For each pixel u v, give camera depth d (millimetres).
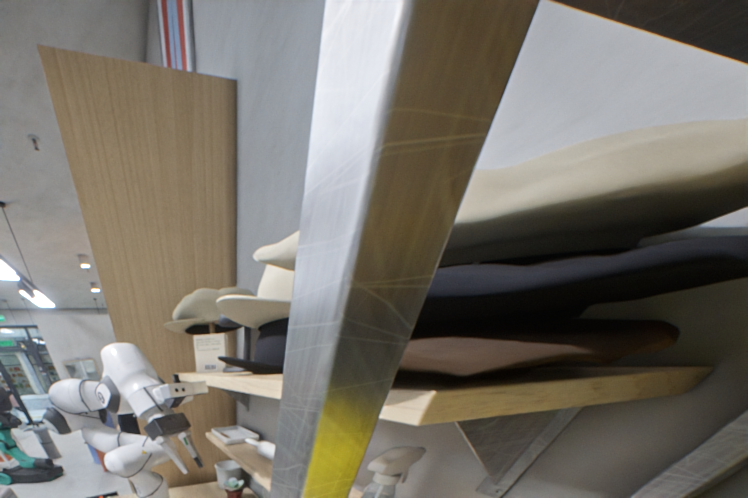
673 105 181
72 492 2898
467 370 133
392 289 51
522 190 130
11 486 3140
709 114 172
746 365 179
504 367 128
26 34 1066
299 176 506
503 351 131
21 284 2099
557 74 220
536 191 125
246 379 358
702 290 187
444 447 376
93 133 610
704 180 112
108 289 790
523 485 304
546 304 140
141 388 488
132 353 483
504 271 126
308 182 51
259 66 536
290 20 444
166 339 911
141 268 778
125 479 3169
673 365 203
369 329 55
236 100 631
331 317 54
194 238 766
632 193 117
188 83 599
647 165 113
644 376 174
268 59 509
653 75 185
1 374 6038
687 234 187
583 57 208
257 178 628
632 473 233
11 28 1046
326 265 52
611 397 179
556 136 228
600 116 207
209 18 655
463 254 164
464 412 152
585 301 141
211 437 1034
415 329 192
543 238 149
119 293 802
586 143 129
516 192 131
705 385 194
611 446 240
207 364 716
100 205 681
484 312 153
